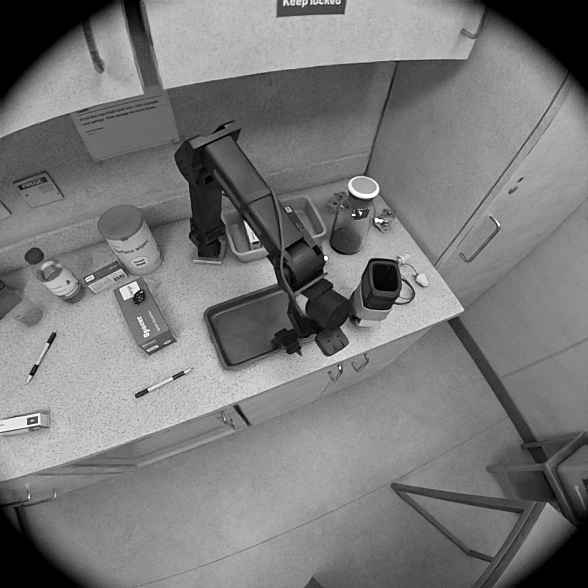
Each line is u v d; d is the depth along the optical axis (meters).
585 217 0.949
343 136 0.933
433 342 1.777
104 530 1.242
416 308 0.841
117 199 0.814
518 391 1.489
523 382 1.443
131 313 0.703
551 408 1.320
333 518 1.339
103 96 0.375
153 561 1.203
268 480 1.401
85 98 0.366
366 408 1.582
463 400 1.627
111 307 0.788
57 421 0.648
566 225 1.025
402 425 1.552
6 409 0.646
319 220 0.895
